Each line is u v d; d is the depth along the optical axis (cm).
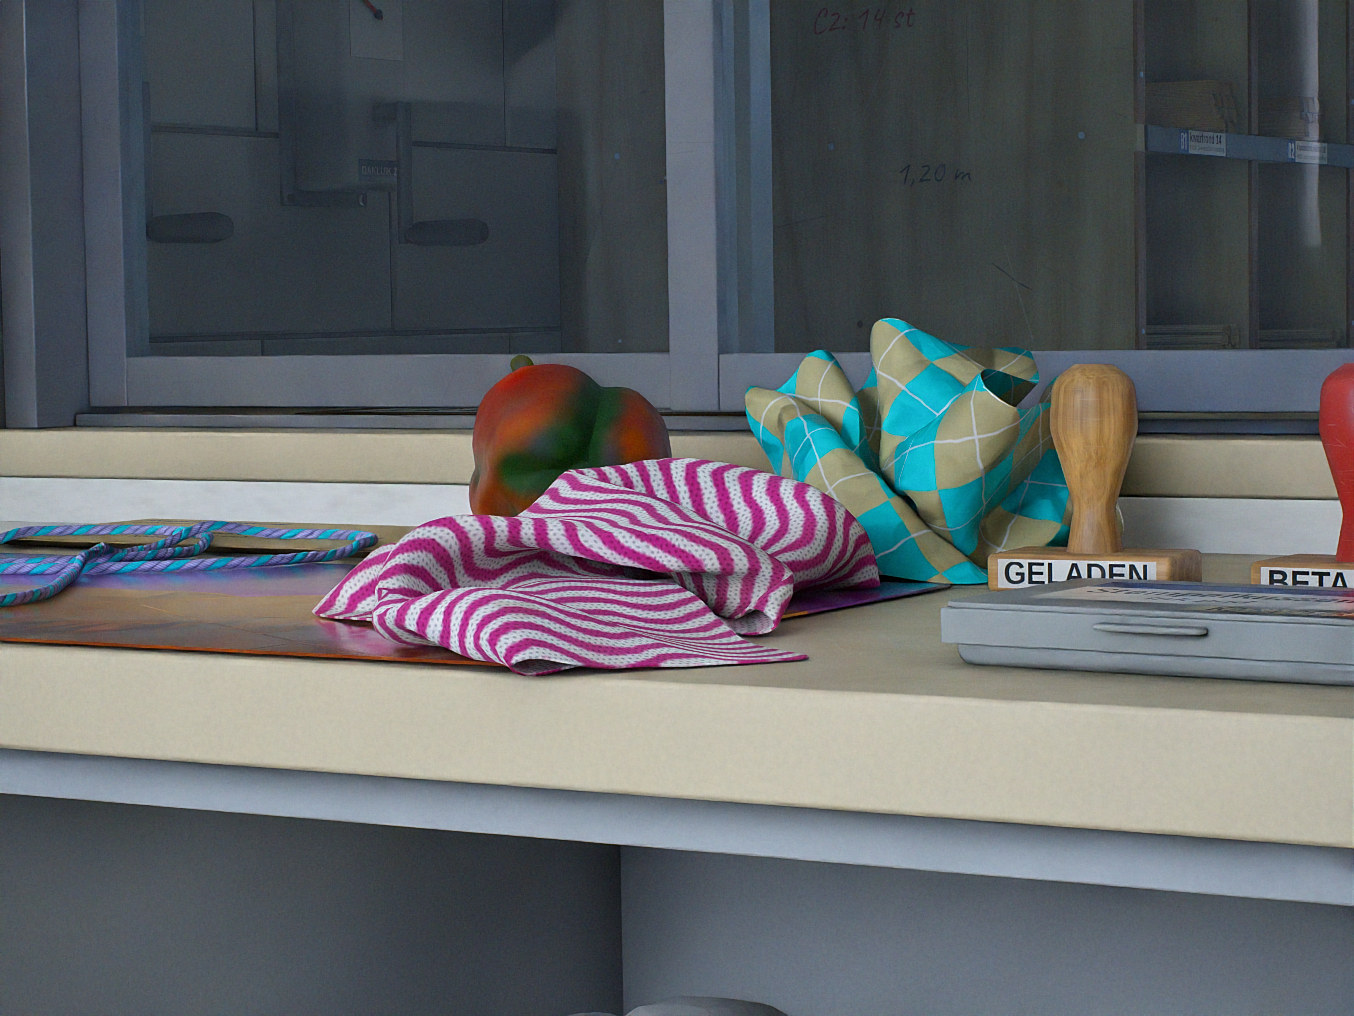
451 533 93.5
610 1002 134.4
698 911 133.2
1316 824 74.2
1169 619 81.6
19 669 94.2
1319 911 119.4
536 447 114.5
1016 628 84.2
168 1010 110.2
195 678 90.9
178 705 91.2
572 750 84.5
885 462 114.9
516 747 85.4
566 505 98.5
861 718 80.1
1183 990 122.4
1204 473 122.0
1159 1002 123.0
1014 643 84.2
